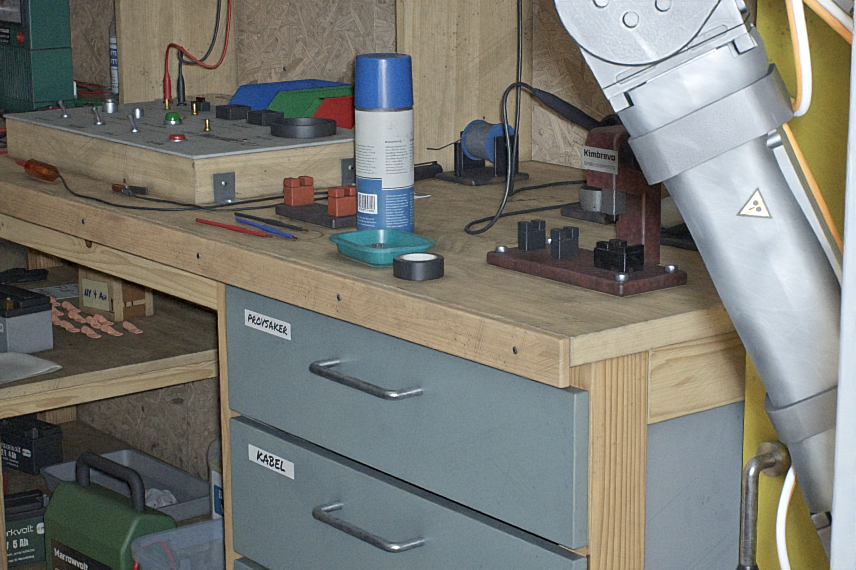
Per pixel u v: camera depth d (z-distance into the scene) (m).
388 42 2.803
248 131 2.440
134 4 3.006
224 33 3.120
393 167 1.999
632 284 1.743
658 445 1.731
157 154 2.302
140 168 2.341
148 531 2.667
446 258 1.922
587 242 2.000
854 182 0.381
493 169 2.447
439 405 1.778
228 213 2.186
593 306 1.705
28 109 3.038
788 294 0.725
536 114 2.558
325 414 1.939
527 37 2.535
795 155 0.756
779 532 0.804
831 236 0.753
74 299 3.460
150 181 2.325
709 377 1.719
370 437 1.879
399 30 2.412
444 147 2.477
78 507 2.747
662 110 0.716
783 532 0.804
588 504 1.653
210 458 3.439
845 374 0.390
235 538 2.124
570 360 1.600
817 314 0.724
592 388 1.628
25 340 3.055
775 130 0.717
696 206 0.726
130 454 3.505
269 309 1.997
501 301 1.727
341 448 1.924
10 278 3.581
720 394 1.732
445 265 1.887
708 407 1.725
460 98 2.480
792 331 0.728
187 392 3.473
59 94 3.040
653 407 1.679
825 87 1.551
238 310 2.049
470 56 2.479
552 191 2.322
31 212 2.374
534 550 1.694
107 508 2.702
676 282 1.779
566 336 1.599
